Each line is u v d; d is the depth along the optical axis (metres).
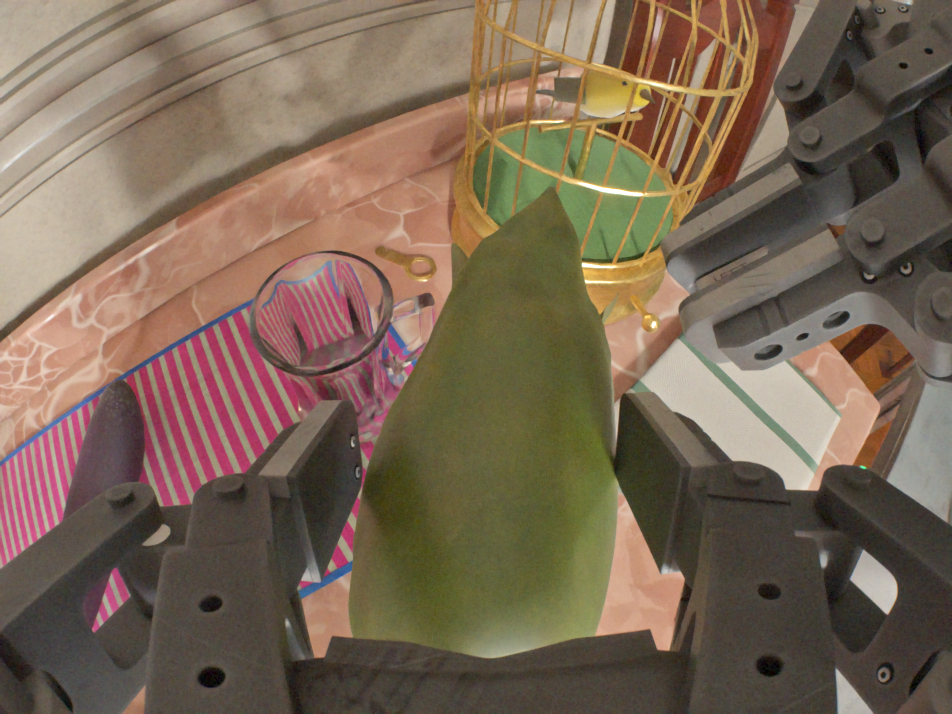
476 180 0.312
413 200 0.391
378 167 0.371
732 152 0.779
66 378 0.285
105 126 0.232
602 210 0.302
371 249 0.361
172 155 0.299
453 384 0.105
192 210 0.296
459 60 0.407
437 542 0.083
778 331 0.076
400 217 0.379
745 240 0.090
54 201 0.244
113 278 0.272
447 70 0.409
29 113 0.170
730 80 0.754
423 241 0.367
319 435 0.084
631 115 0.279
